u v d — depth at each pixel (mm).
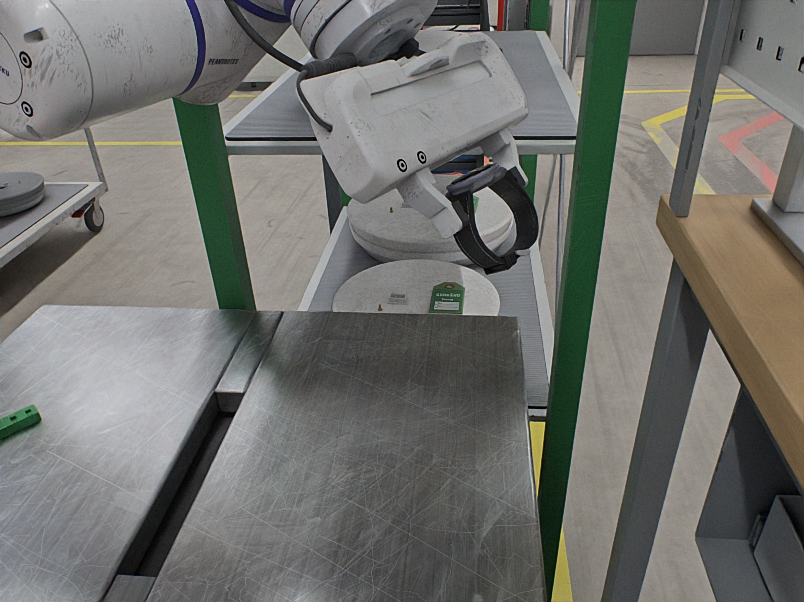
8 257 2184
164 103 4669
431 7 455
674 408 724
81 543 477
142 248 2622
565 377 784
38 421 596
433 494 504
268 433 571
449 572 445
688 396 713
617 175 3123
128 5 393
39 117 374
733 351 461
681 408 723
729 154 3318
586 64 609
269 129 740
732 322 464
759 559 569
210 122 663
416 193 412
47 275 2451
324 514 492
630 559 866
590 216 671
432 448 547
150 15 405
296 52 4666
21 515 501
